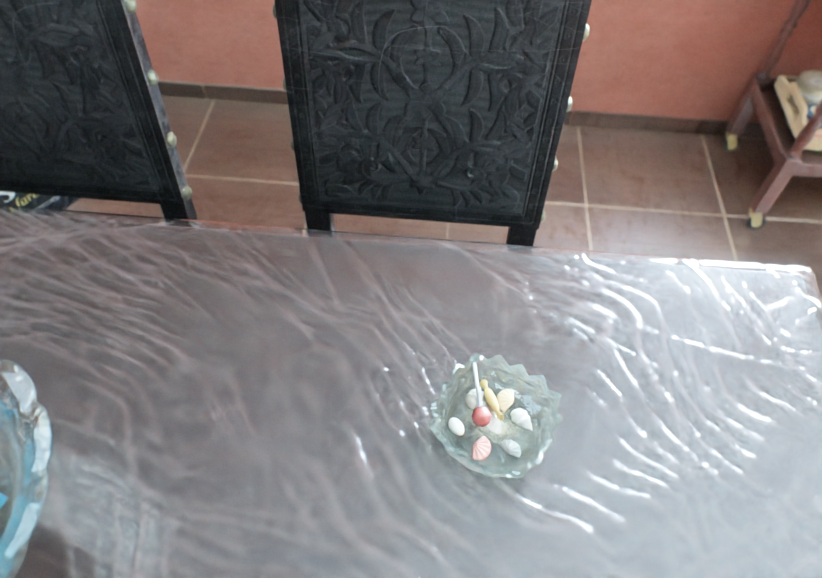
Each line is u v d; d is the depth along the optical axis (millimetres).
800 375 743
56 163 1108
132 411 693
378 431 688
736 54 1932
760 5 1806
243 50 2052
